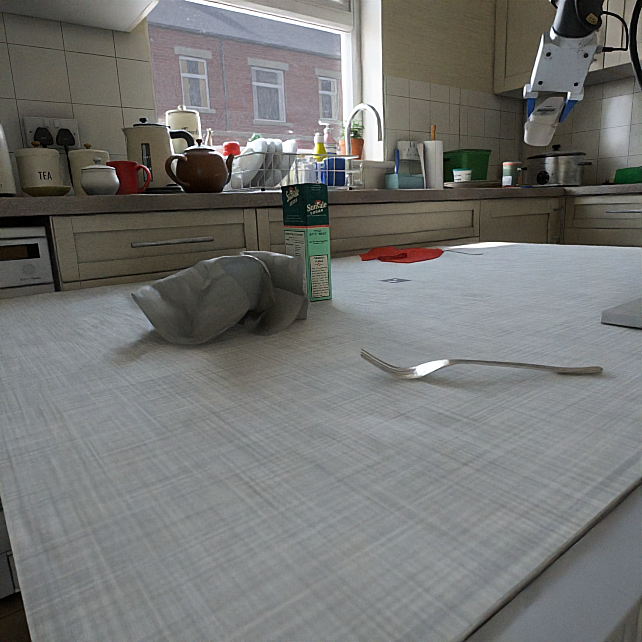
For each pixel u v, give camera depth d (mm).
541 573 190
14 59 1415
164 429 325
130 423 336
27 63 1436
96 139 1579
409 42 2323
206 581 189
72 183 1514
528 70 2571
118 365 469
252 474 265
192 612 174
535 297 709
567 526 211
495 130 2804
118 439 313
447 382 388
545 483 244
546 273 932
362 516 225
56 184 1347
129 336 580
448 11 2446
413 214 1707
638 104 2440
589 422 308
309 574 190
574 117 2696
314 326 591
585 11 655
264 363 456
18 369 469
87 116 1553
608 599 175
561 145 2779
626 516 221
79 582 191
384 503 234
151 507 238
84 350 527
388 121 2311
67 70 1500
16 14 1401
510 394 359
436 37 2424
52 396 394
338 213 1499
